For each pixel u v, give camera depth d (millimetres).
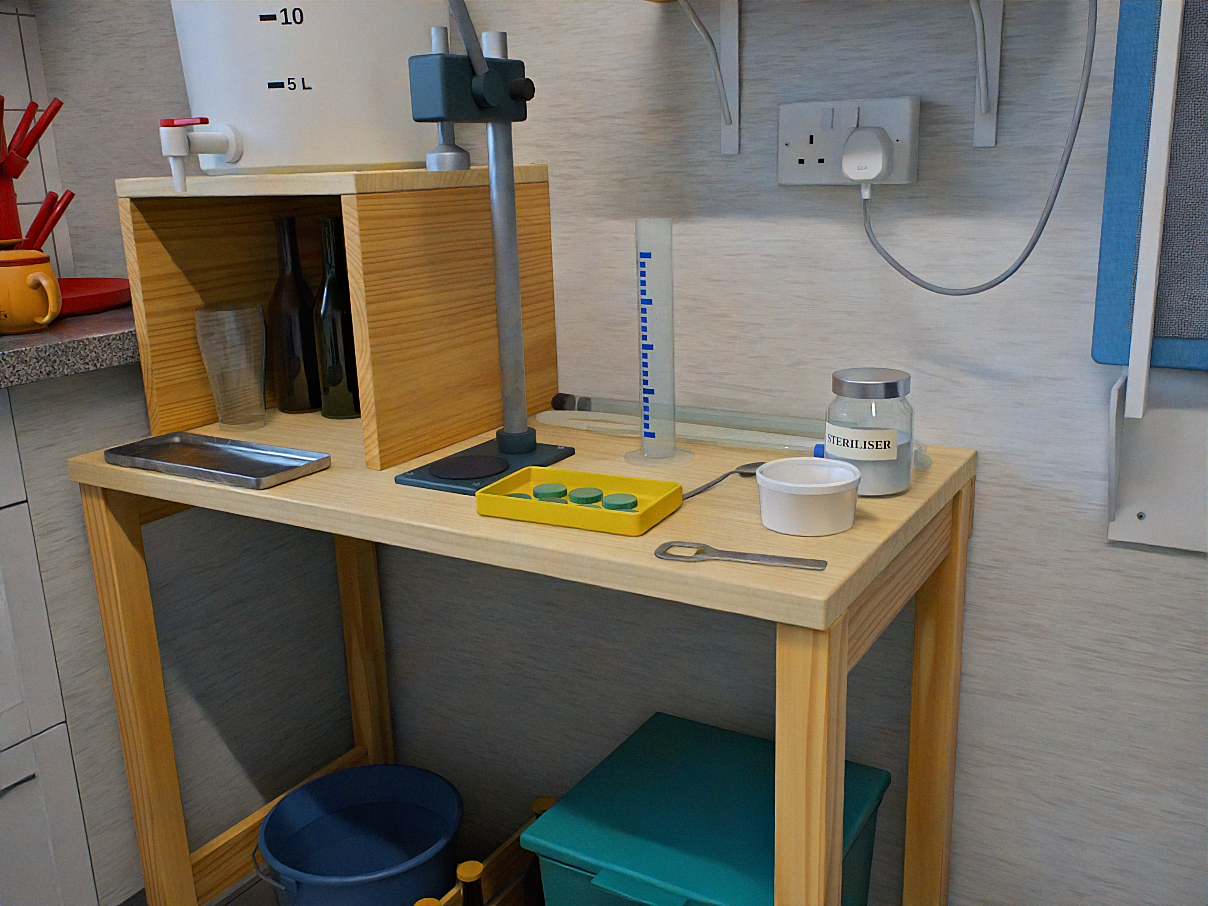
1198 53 961
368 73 1176
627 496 1029
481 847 1750
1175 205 998
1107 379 1106
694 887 1087
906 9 1121
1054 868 1260
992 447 1182
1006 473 1181
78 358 1296
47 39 1827
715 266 1299
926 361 1197
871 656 1315
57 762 1374
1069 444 1140
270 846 1476
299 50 1147
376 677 1714
